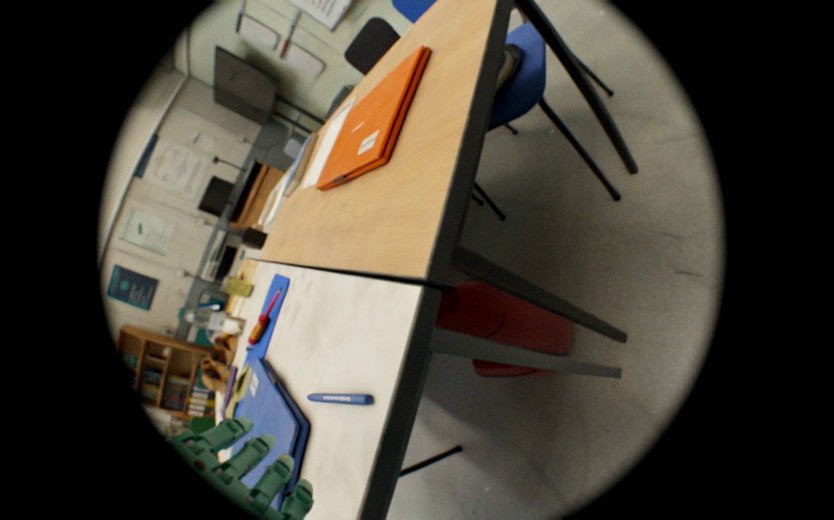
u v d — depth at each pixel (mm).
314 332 380
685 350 537
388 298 262
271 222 1364
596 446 609
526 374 660
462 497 822
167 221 3078
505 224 1125
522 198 1102
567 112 1062
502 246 1097
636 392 591
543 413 749
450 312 589
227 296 3381
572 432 669
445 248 243
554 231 940
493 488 762
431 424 1046
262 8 2059
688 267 591
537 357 387
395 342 230
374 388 229
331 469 234
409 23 1982
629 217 753
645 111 797
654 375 574
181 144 3168
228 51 2392
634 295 678
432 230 246
